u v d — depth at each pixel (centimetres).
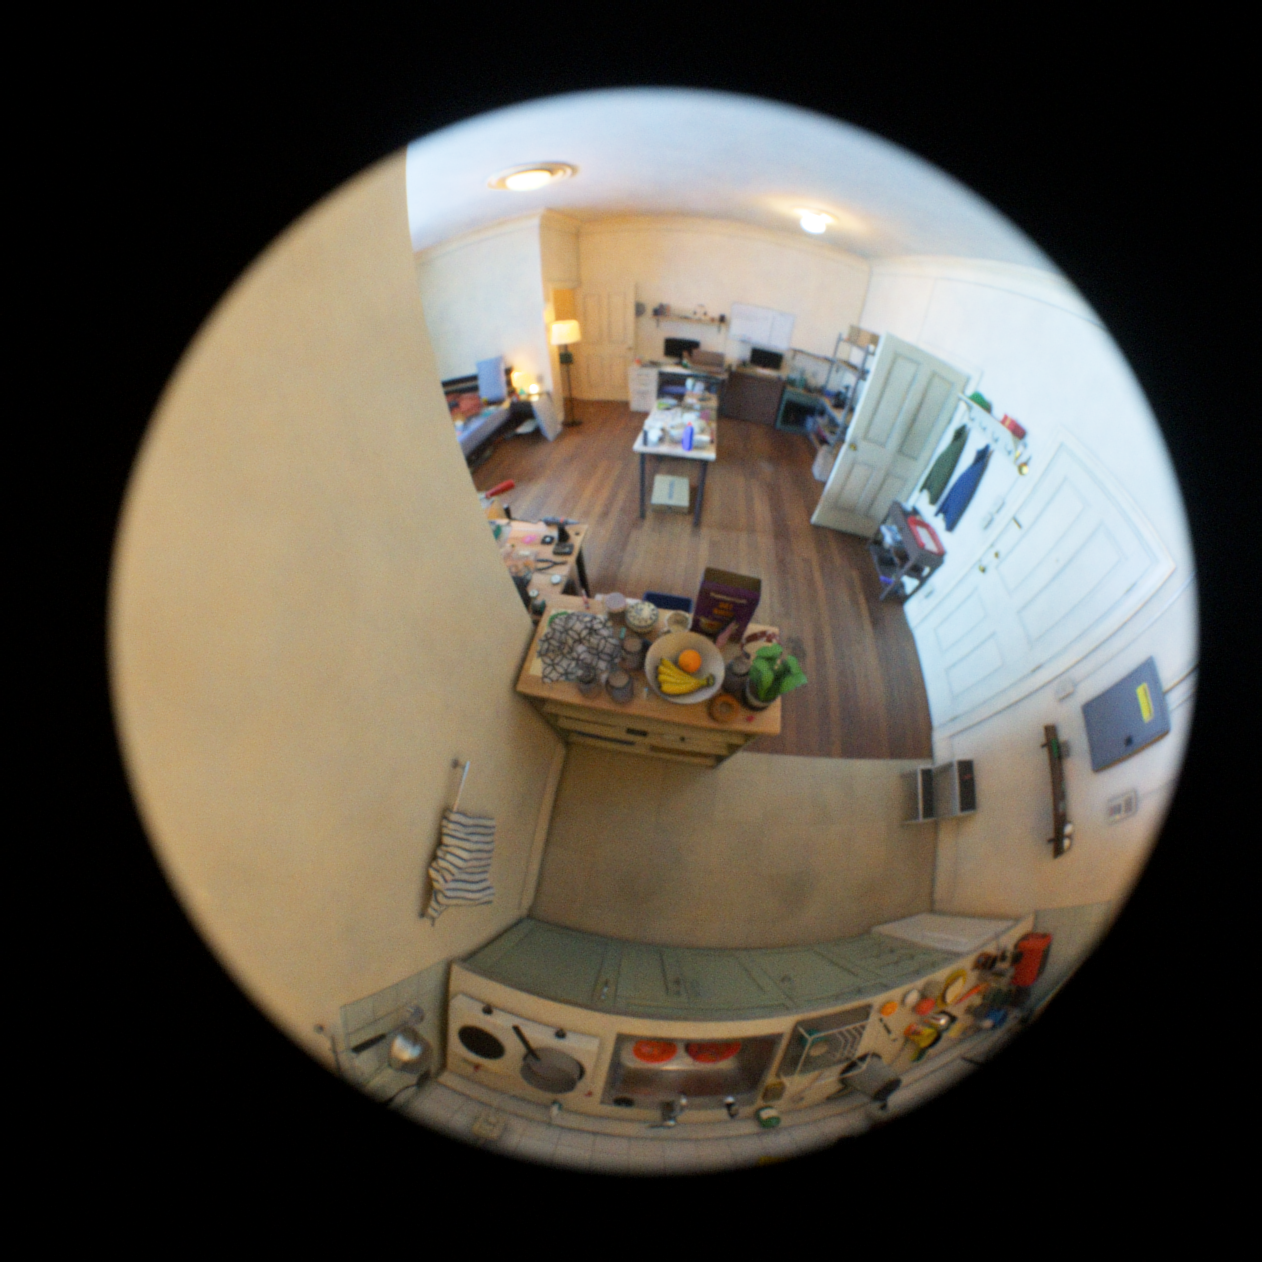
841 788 170.6
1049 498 82.9
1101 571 51.2
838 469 241.4
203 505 9.3
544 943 97.2
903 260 116.9
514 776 114.8
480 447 322.9
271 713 23.2
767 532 287.8
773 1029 44.6
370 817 41.7
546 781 155.0
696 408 254.0
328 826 30.7
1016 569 119.1
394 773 50.6
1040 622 98.8
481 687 87.0
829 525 296.1
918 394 157.8
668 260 257.1
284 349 11.0
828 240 159.3
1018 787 92.2
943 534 195.6
